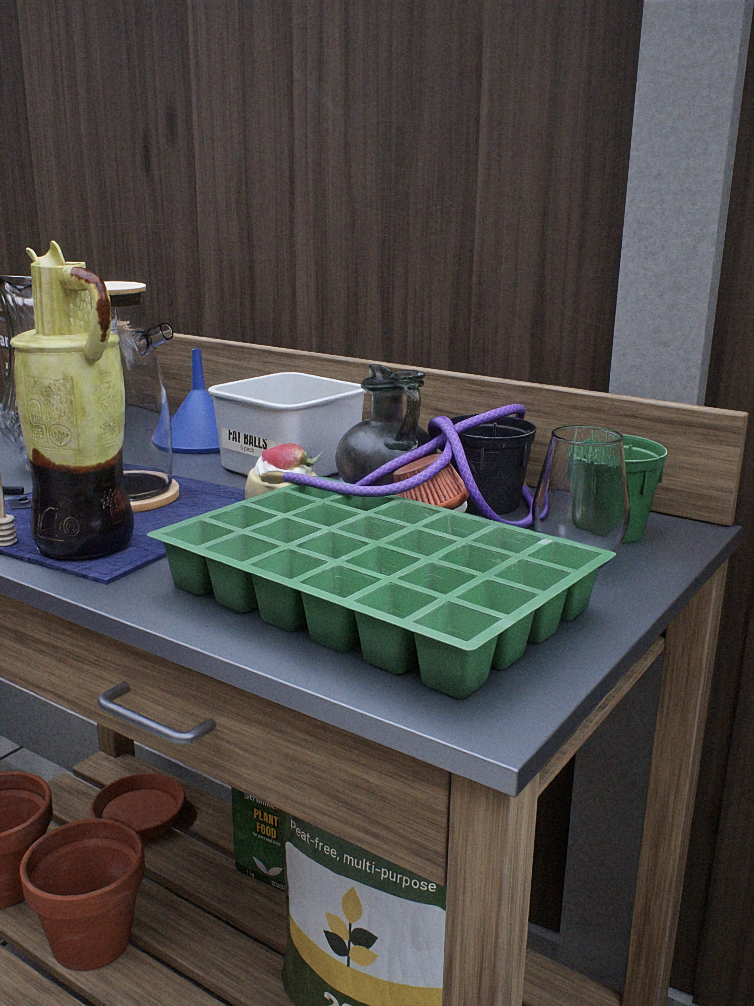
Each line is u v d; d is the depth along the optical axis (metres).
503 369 1.195
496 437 0.963
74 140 1.513
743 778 1.150
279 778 0.725
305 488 0.942
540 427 1.071
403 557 0.770
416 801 0.650
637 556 0.902
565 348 1.139
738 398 1.041
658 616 0.779
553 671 0.689
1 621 0.893
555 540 0.801
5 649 0.902
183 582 0.808
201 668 0.717
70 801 1.559
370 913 1.004
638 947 1.145
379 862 0.990
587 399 1.030
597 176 1.067
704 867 1.222
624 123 1.039
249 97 1.300
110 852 1.298
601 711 0.882
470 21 1.104
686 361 1.025
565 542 0.797
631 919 1.256
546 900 1.383
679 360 1.029
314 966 1.073
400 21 1.153
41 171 1.579
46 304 0.802
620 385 1.074
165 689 0.777
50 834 1.270
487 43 1.092
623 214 1.066
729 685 1.138
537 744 0.600
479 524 0.844
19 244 1.660
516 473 0.993
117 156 1.469
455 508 0.925
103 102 1.453
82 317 0.817
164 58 1.371
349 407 1.116
